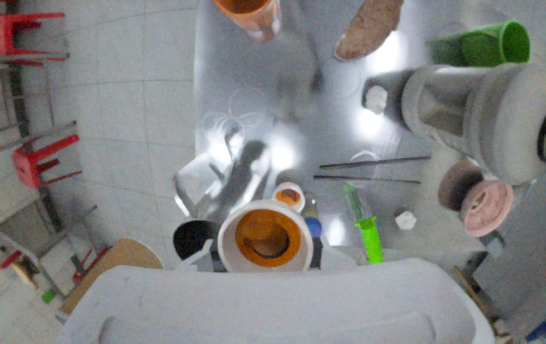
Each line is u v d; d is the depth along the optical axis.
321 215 0.448
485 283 1.138
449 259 1.404
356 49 0.287
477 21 0.223
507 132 0.119
